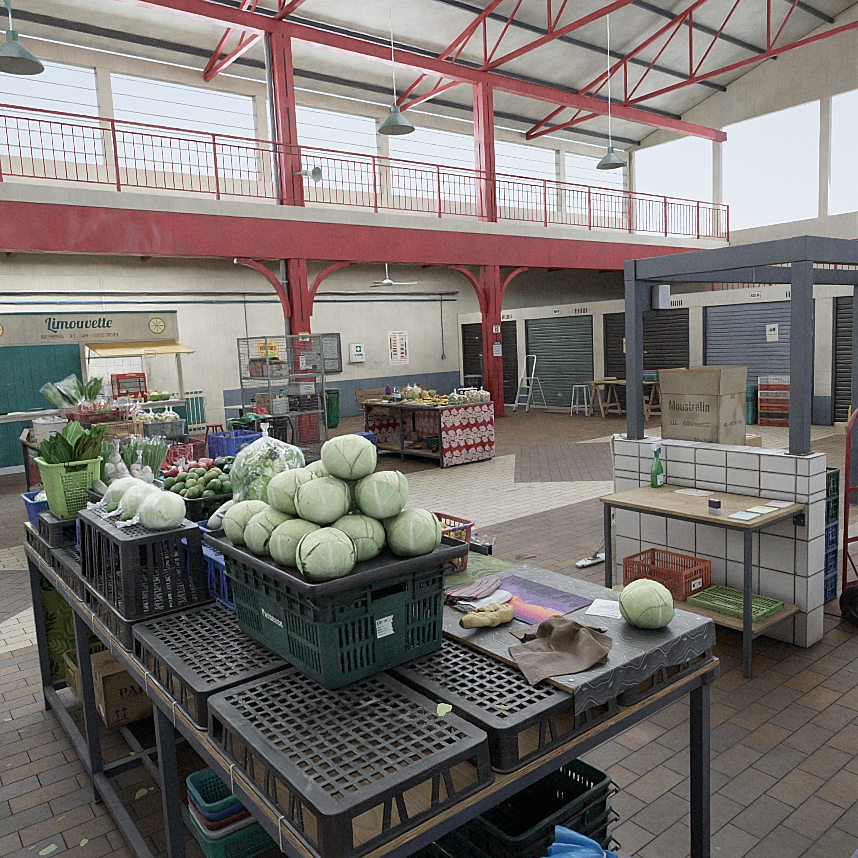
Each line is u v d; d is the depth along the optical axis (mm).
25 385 11424
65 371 11763
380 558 1854
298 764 1412
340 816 1256
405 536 1812
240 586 2041
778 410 12646
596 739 1682
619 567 4883
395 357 18416
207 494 2734
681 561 4364
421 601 1834
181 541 2507
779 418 12423
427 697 1688
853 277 6540
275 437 8522
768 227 20301
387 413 10834
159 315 12603
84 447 3133
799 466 3851
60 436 3078
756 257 3976
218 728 1724
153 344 12288
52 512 3254
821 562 3975
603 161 12862
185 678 1800
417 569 1762
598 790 1948
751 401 12791
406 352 18617
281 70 12375
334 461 1850
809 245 3772
